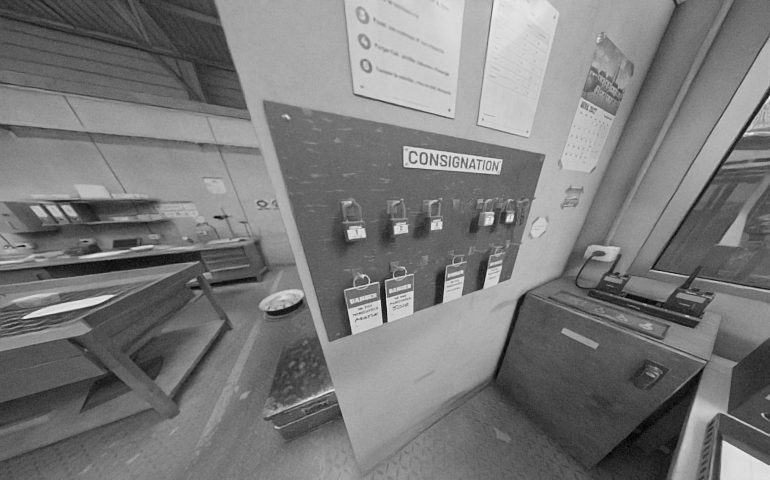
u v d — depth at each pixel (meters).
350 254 0.328
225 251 2.336
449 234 0.428
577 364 0.626
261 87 0.206
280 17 0.194
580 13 0.377
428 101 0.296
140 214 2.122
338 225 0.299
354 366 0.448
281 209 0.258
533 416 0.828
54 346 0.635
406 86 0.273
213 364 1.241
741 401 0.414
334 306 0.352
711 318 0.548
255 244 2.872
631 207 0.680
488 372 0.946
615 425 0.569
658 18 0.511
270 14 0.190
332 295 0.342
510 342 0.854
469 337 0.690
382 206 0.323
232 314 1.841
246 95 0.203
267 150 0.228
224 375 1.154
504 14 0.302
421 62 0.270
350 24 0.220
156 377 1.013
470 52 0.301
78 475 0.729
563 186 0.605
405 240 0.374
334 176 0.270
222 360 1.272
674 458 0.366
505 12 0.302
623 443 0.769
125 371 0.765
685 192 0.576
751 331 0.531
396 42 0.247
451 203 0.396
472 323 0.660
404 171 0.318
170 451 0.793
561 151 0.526
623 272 0.733
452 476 0.692
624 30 0.462
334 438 0.819
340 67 0.232
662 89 0.575
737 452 0.359
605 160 0.681
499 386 0.977
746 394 0.415
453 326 0.604
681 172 0.576
